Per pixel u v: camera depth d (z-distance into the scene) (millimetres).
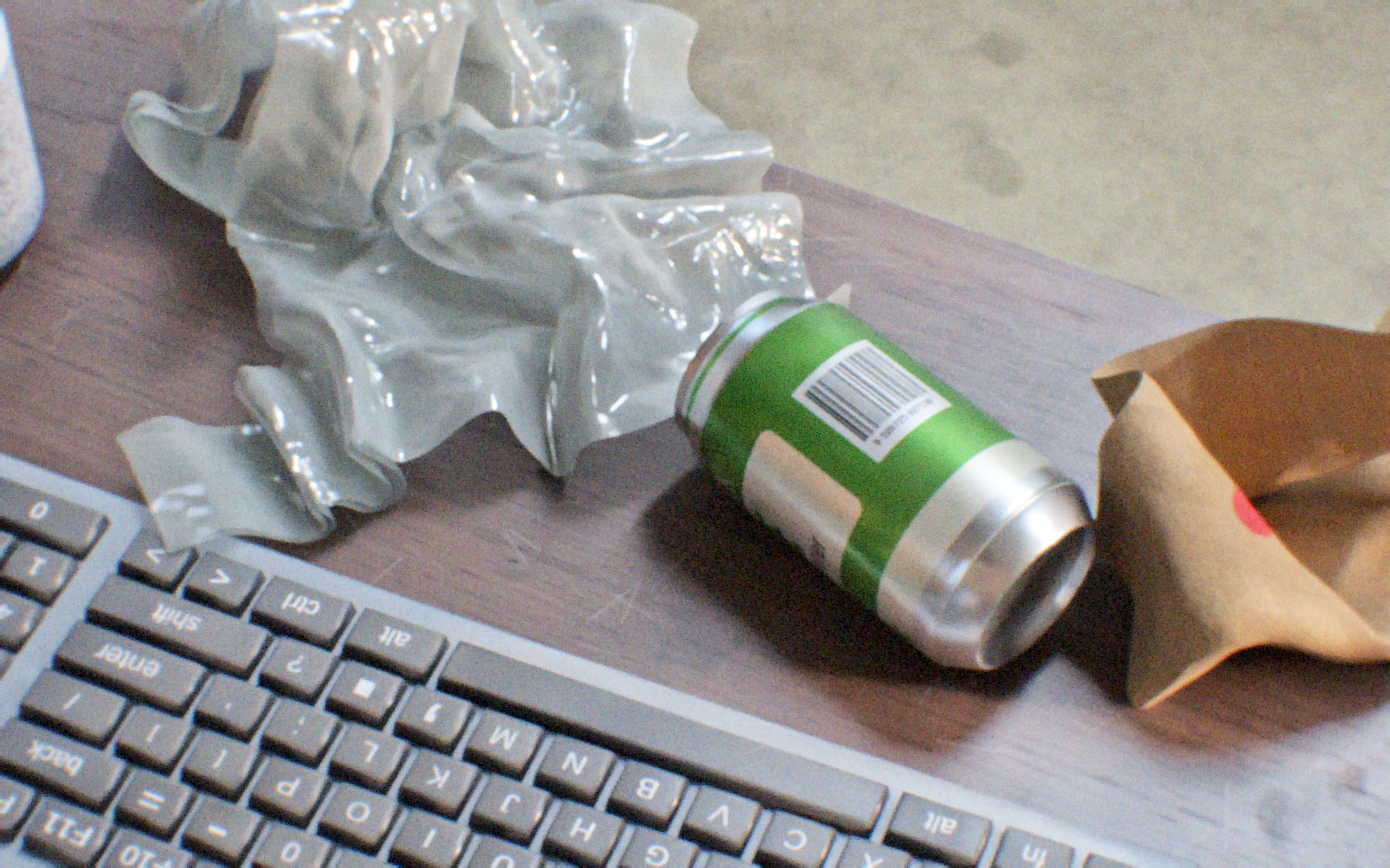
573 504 772
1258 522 706
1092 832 683
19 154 807
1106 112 1939
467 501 773
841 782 686
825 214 850
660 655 737
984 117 1935
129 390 802
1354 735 716
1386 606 727
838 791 684
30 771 683
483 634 726
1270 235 1855
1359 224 1862
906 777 695
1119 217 1867
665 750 693
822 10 2014
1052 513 692
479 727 697
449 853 669
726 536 764
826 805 681
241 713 698
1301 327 722
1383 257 1841
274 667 709
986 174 1895
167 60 902
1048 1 2022
